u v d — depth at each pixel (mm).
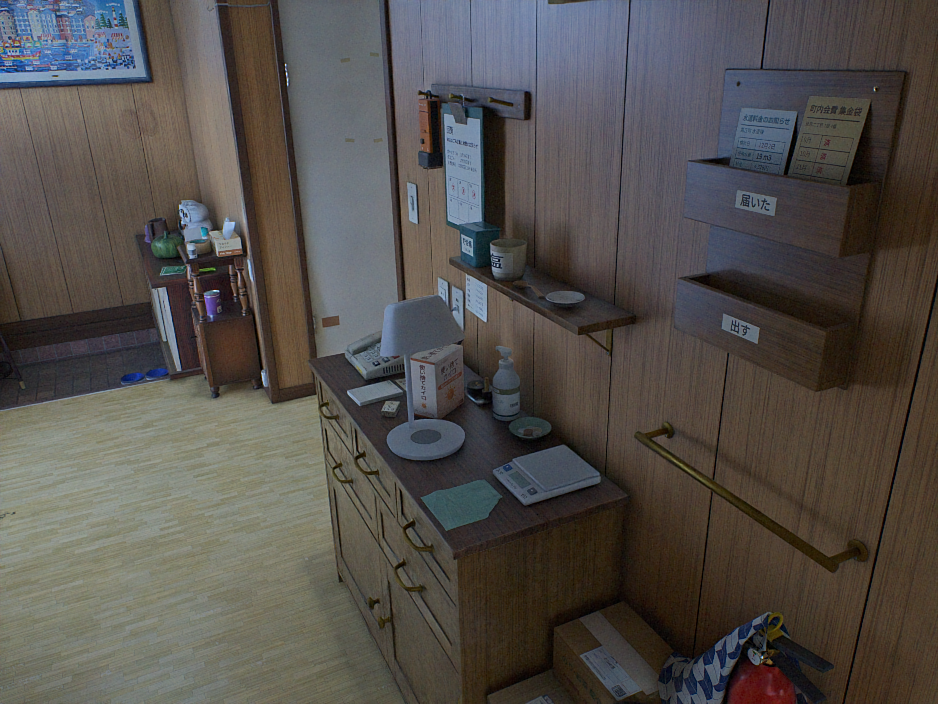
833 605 1148
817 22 986
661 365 1419
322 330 3958
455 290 2227
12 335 5019
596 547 1601
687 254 1296
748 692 1168
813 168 1004
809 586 1185
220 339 3941
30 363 5118
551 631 1628
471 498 1573
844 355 1021
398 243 2584
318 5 3418
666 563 1525
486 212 1961
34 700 2167
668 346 1390
